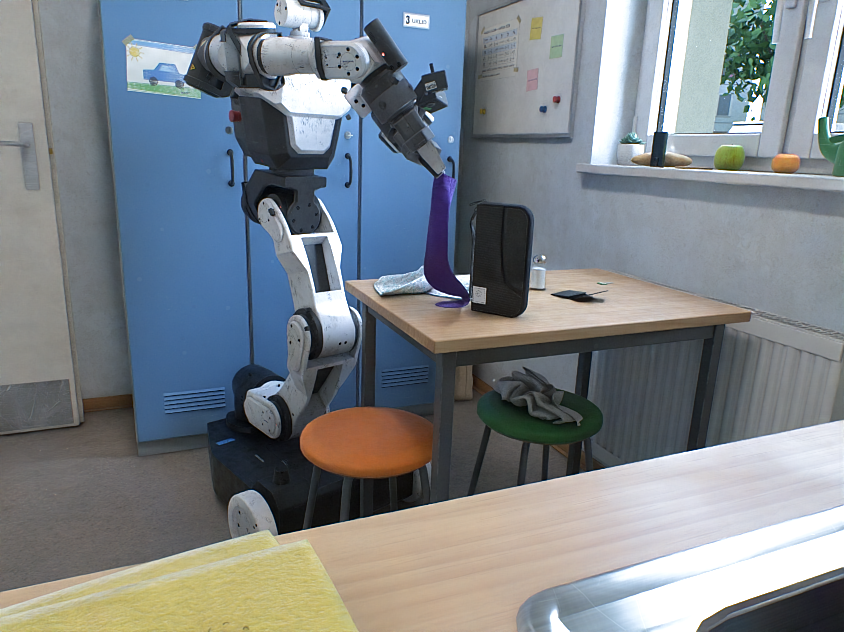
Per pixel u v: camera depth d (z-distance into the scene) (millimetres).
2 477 2056
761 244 1563
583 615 251
